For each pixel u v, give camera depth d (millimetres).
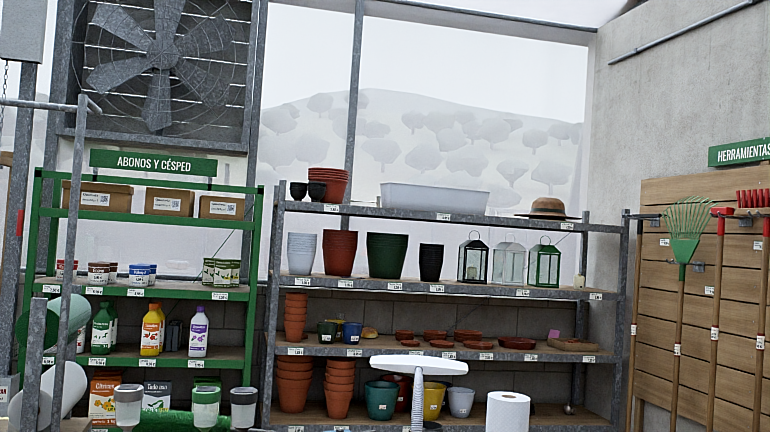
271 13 3942
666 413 3444
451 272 4161
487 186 4229
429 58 4157
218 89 3747
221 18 3742
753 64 3034
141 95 3909
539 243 4299
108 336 3257
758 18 3025
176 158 3308
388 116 4089
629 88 3995
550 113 4337
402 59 4116
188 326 3702
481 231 4213
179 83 3959
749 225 2922
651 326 3547
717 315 2891
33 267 3155
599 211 4221
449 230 4165
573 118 4373
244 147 3723
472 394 3676
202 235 3826
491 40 4254
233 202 3473
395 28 4111
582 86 4392
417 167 4125
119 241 3724
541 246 3856
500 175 4249
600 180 4236
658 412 3508
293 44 3968
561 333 4211
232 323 3756
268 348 3315
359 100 4051
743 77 3089
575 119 4376
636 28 3970
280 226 3341
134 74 3638
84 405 3573
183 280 3759
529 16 4301
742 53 3106
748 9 3090
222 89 3747
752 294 2880
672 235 3433
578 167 4373
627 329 3833
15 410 1795
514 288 3616
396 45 4110
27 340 1783
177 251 3793
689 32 3490
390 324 3962
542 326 4183
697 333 3197
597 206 4248
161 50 3657
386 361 1856
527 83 4305
